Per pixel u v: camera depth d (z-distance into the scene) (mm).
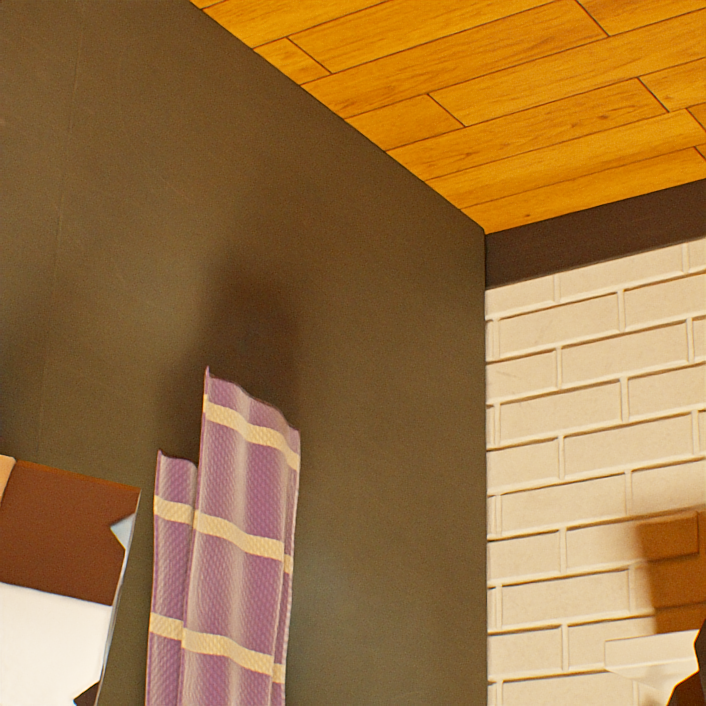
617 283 2608
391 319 2429
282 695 1844
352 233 2382
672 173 2556
